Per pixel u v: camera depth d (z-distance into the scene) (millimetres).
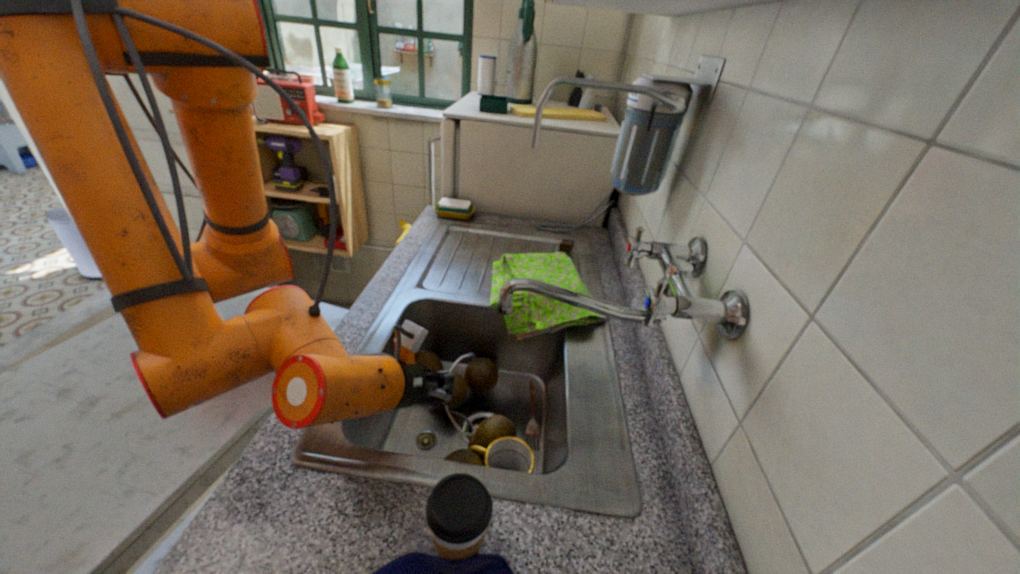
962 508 219
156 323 397
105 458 577
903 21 298
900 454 257
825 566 301
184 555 413
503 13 1401
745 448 419
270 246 716
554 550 450
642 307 764
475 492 392
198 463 583
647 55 1093
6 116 3395
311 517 455
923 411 246
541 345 862
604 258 1058
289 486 482
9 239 2457
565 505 491
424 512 471
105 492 538
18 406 633
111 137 391
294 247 1804
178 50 439
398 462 518
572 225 1198
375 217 1909
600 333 784
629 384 678
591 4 809
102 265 387
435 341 889
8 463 558
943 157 255
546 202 1210
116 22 382
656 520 489
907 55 291
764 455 388
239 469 494
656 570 442
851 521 285
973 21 248
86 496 532
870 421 281
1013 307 208
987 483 209
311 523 450
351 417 468
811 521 320
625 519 486
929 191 261
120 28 383
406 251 990
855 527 281
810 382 341
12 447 578
